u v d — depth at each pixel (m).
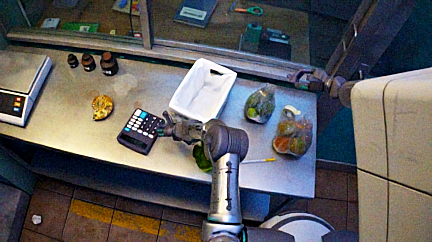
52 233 1.692
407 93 0.176
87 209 1.798
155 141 1.129
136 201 1.863
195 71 1.133
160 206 1.865
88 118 1.144
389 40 0.981
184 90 1.098
